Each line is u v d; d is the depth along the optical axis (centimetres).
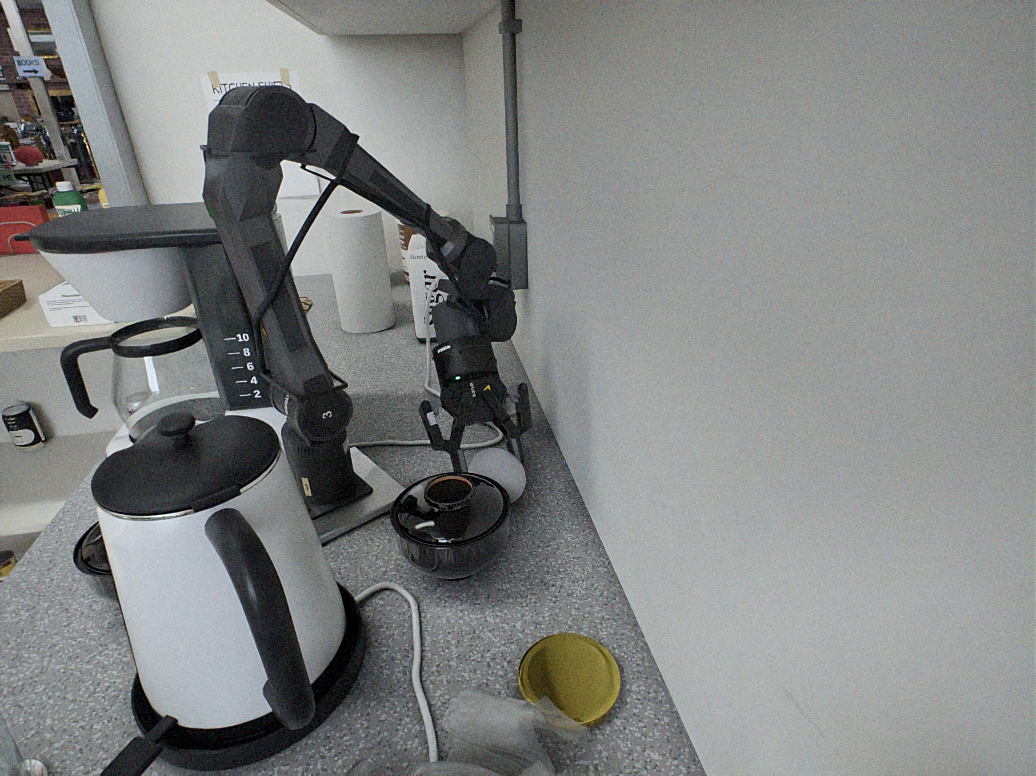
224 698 42.5
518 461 69.7
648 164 41.6
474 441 83.4
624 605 56.8
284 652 36.2
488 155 120.5
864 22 21.3
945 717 21.0
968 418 18.8
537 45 69.8
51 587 60.6
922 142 19.4
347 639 51.6
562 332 72.7
